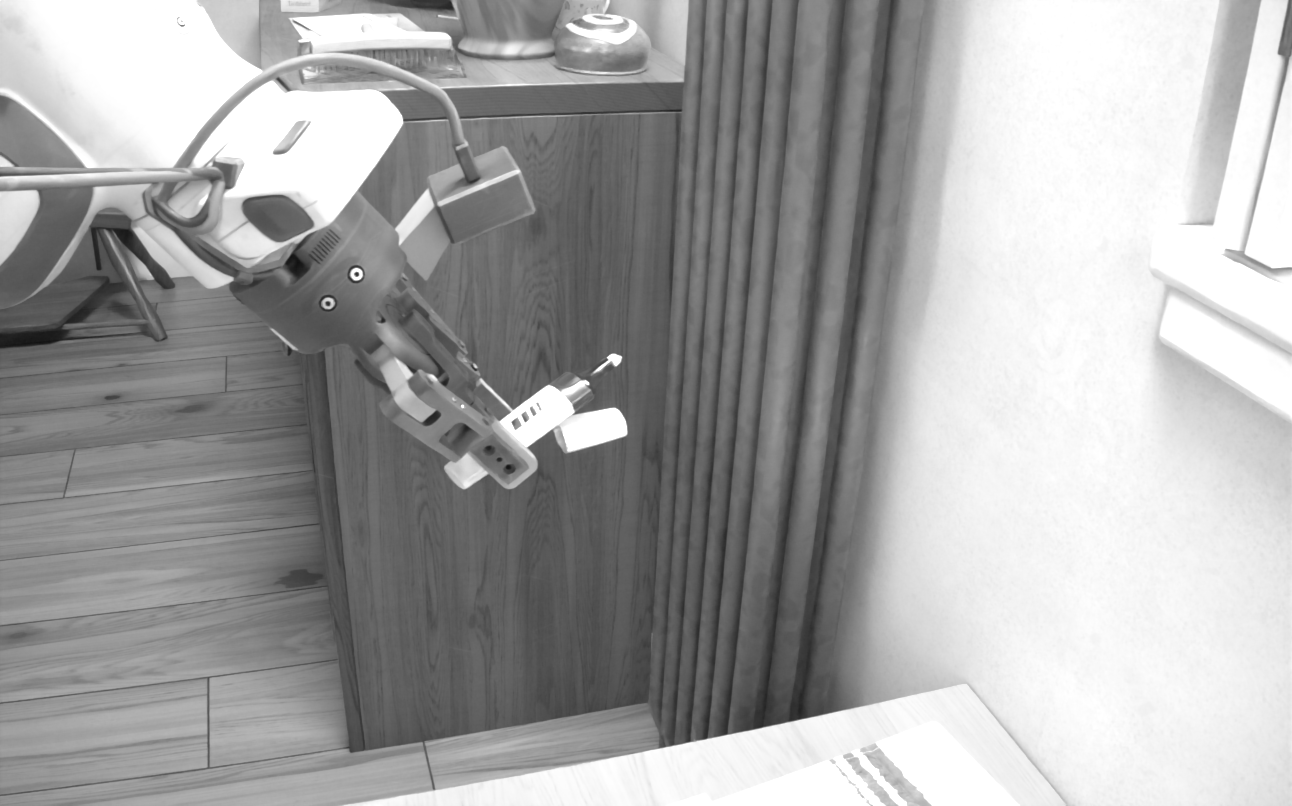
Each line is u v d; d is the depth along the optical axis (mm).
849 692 1137
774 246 908
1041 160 766
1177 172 644
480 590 1464
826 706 1192
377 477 1347
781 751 840
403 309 567
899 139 849
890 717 878
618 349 1374
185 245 479
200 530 1971
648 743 1568
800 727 865
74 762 1452
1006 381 834
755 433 982
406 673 1485
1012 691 861
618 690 1615
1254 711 621
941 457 932
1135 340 696
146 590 1805
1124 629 729
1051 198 760
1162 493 685
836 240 873
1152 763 709
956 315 889
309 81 1177
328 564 1377
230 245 473
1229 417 625
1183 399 660
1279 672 601
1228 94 623
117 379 2481
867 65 816
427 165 1204
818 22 789
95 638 1687
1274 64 549
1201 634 660
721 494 1059
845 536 1006
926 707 890
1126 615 726
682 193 1067
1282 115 549
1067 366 764
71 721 1521
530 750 1543
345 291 509
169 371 2529
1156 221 666
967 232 862
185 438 2260
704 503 1113
